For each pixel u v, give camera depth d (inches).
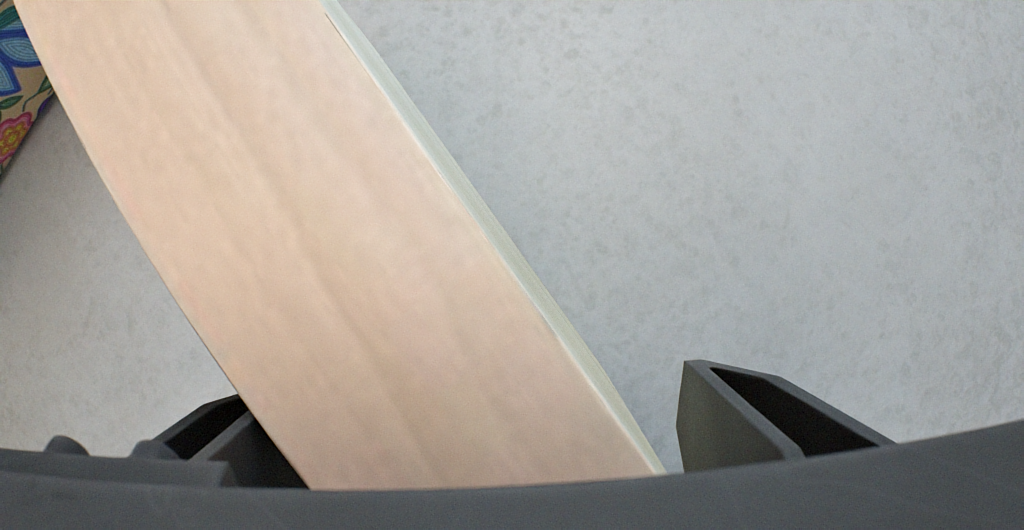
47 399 8.14
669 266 8.07
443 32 7.89
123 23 2.96
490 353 3.06
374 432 3.08
